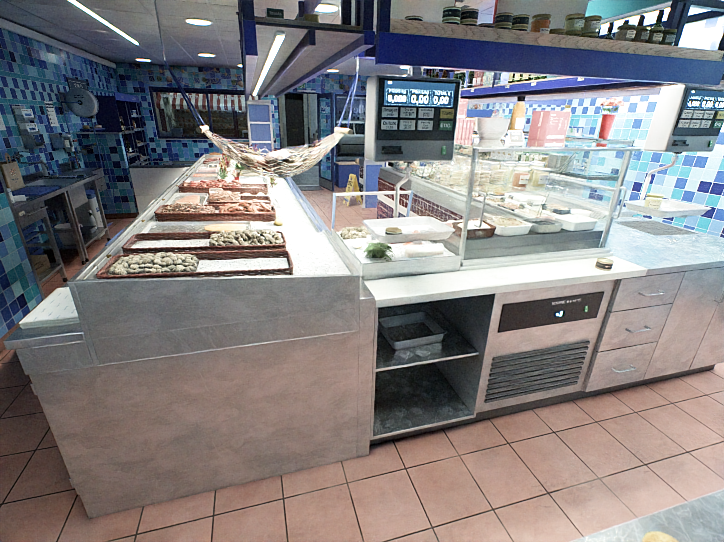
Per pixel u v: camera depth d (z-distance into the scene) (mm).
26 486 1721
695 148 2036
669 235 2573
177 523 1580
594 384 2234
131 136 7171
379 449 1955
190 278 1325
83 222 4925
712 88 1914
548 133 2253
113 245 1582
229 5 3374
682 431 2113
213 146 8419
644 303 2073
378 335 2053
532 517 1636
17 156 3925
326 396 1695
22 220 3123
